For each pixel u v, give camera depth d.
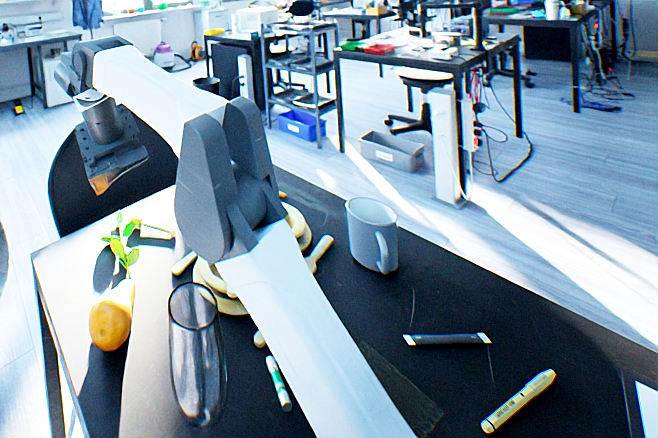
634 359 0.439
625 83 3.082
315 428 0.254
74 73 0.470
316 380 0.249
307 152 2.371
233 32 3.133
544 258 1.391
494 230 1.556
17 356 1.188
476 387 0.424
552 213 1.627
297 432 0.397
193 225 0.307
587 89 3.004
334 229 0.703
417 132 2.518
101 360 0.493
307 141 2.526
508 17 2.926
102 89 0.442
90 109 0.493
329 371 0.246
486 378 0.433
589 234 1.489
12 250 1.690
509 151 2.172
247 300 0.290
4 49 3.553
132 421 0.420
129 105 0.408
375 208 0.650
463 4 1.986
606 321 1.137
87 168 0.530
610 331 0.473
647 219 1.543
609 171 1.895
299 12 5.028
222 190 0.289
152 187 1.184
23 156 2.678
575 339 0.467
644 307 1.171
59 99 3.782
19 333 1.269
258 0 6.269
